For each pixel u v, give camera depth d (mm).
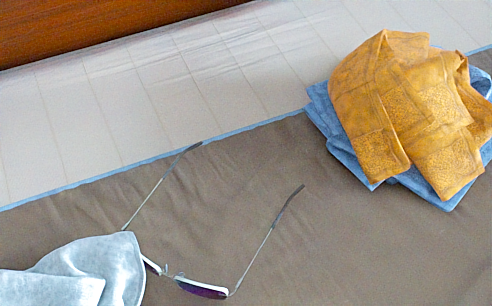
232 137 580
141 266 466
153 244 507
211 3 745
